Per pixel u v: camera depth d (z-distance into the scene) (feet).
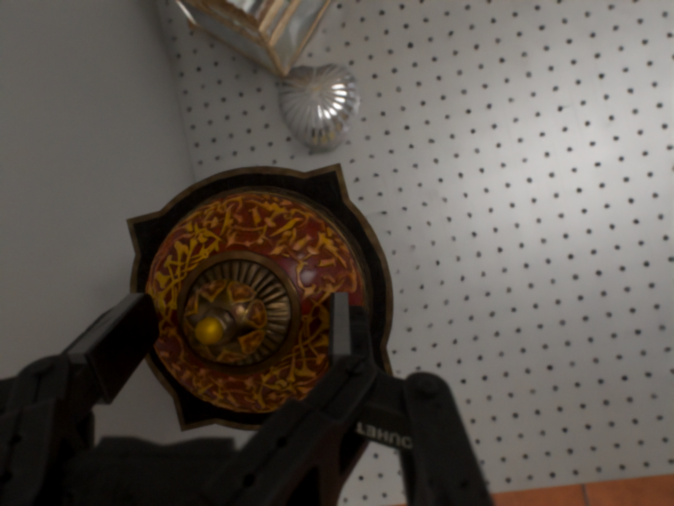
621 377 1.347
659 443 1.330
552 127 1.378
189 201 0.565
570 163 1.370
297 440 0.234
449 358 1.428
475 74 1.416
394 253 1.471
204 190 0.563
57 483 0.234
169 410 1.068
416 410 0.272
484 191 1.448
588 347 1.361
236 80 1.546
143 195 1.171
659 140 1.331
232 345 0.381
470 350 1.417
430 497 0.215
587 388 1.362
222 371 0.455
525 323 1.391
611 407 1.351
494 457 1.406
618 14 1.349
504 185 1.401
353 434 0.323
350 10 1.481
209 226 0.478
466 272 1.420
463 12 1.422
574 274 1.368
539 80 1.385
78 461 0.247
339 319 0.385
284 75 1.490
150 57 1.420
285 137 1.517
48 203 0.810
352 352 0.356
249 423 0.571
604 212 1.354
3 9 0.811
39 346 0.719
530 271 1.388
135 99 1.249
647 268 1.335
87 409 0.353
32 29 0.877
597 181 1.358
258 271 0.446
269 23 1.211
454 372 1.426
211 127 1.561
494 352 1.406
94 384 0.363
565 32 1.373
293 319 0.447
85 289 0.859
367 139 1.511
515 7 1.397
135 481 0.233
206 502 0.199
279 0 1.189
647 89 1.336
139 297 0.438
